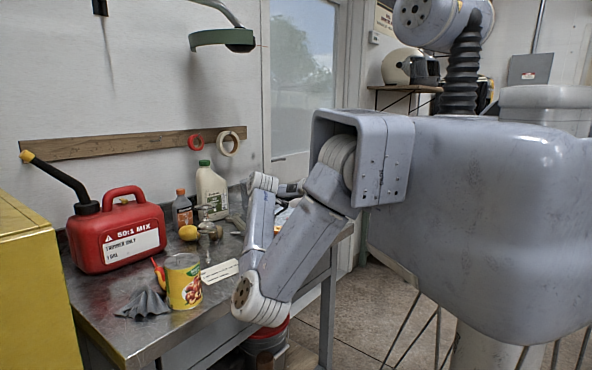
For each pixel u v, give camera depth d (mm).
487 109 732
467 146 448
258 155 1541
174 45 1116
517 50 3578
